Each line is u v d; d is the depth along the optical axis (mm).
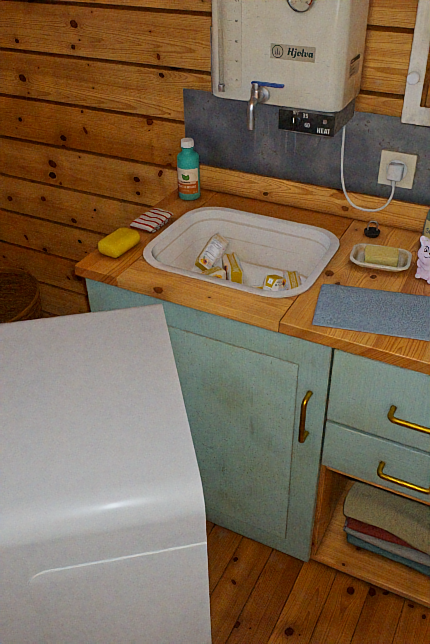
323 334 1234
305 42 1292
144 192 1933
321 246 1565
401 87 1427
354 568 1652
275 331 1287
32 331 1210
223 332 1369
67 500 889
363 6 1306
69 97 1871
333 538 1727
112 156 1928
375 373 1239
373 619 1640
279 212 1662
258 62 1361
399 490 1380
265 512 1645
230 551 1811
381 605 1671
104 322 1230
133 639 1064
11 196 2218
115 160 1918
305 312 1293
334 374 1288
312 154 1592
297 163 1624
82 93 1841
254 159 1675
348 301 1316
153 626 1053
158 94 1726
